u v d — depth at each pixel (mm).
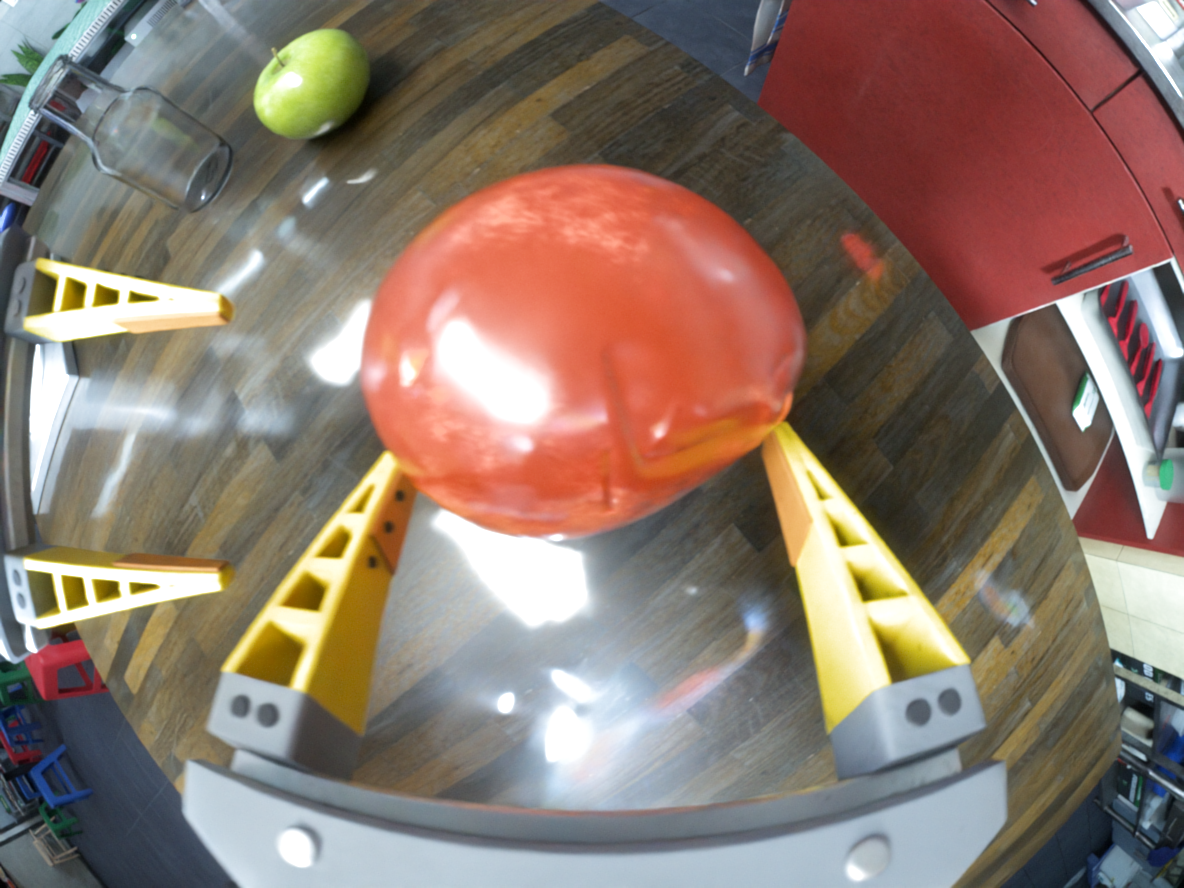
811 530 90
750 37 946
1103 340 450
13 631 52
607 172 88
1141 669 592
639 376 80
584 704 232
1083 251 364
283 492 245
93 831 1185
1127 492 596
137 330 85
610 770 231
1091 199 299
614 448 82
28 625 58
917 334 223
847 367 226
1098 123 216
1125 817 534
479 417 80
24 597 55
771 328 89
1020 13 196
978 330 773
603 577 232
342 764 67
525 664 234
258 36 258
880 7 362
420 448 85
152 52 278
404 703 238
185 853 1061
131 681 258
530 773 233
